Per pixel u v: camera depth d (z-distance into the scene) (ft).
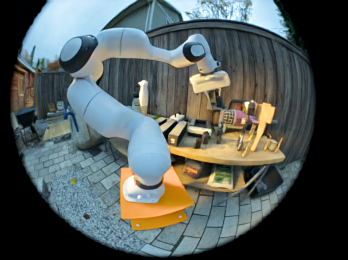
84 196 0.802
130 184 0.864
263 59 1.295
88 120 0.527
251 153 0.914
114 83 4.720
